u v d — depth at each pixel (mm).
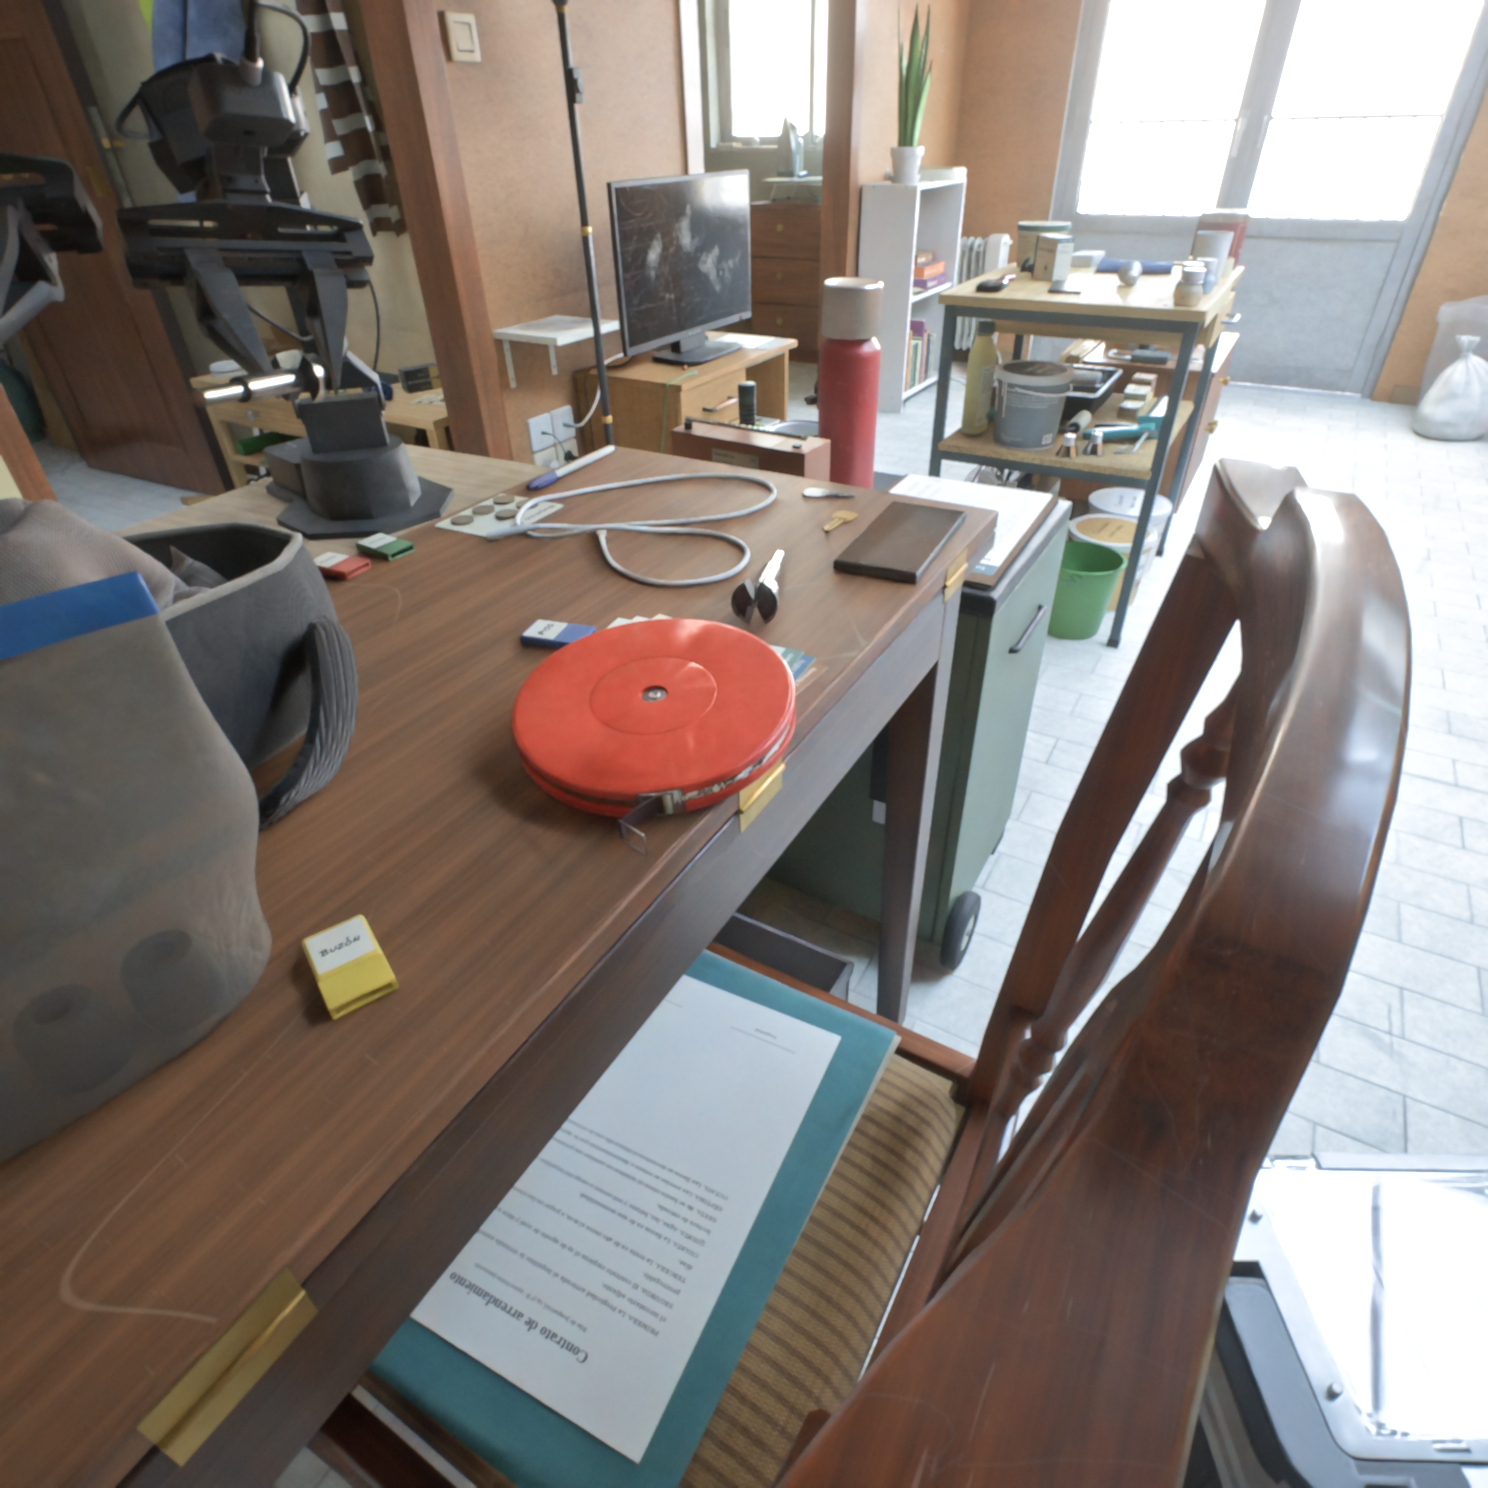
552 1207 580
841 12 3126
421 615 669
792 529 798
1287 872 149
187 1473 299
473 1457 494
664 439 2342
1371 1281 697
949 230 3894
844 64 3204
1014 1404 110
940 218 3888
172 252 552
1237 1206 130
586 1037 456
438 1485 490
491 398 2159
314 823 468
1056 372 1935
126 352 2923
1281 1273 690
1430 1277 725
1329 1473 586
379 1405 881
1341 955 137
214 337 579
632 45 2254
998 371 1964
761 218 4426
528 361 2245
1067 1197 132
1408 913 1397
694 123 2525
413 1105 331
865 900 1332
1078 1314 119
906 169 3411
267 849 452
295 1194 304
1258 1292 677
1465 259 3513
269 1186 306
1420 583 2377
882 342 3755
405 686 583
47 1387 258
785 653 606
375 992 372
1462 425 3334
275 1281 284
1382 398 3871
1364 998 1265
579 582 713
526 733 494
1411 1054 1188
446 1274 547
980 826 1294
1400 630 204
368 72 2183
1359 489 2981
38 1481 240
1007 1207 407
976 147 4164
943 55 3822
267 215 579
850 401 1128
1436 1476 586
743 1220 570
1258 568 332
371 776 502
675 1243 559
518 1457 472
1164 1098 140
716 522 816
